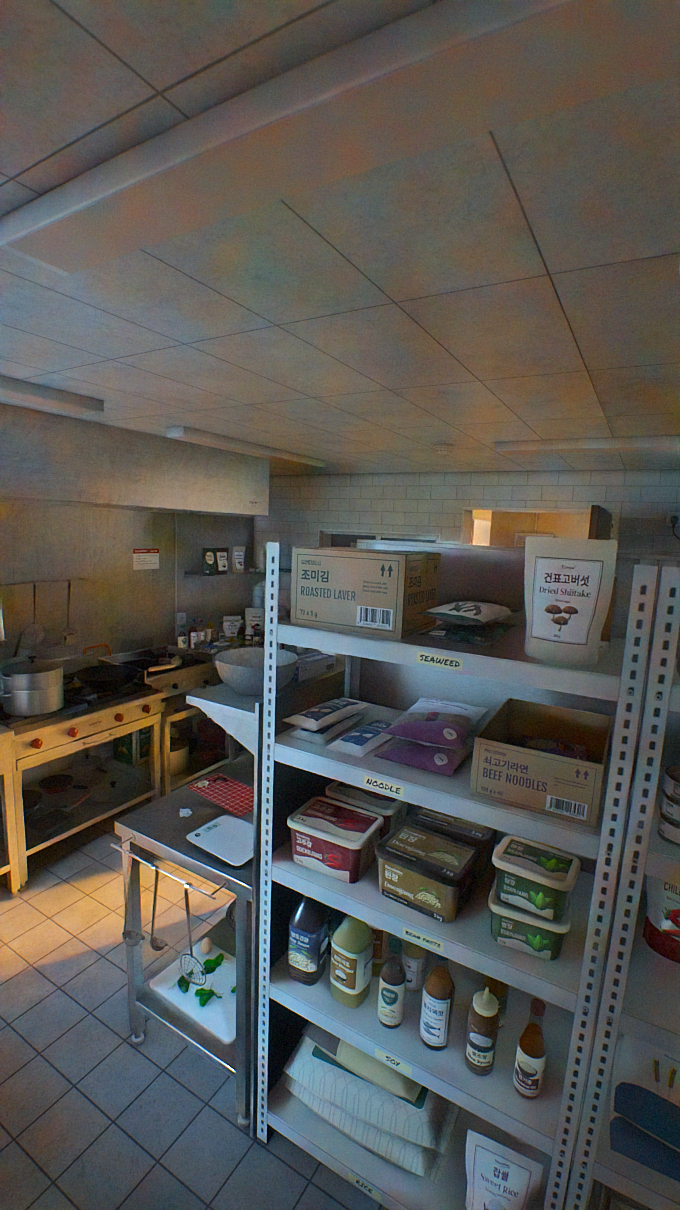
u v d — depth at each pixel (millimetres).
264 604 4899
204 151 585
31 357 1512
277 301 1085
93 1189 1396
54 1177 1417
